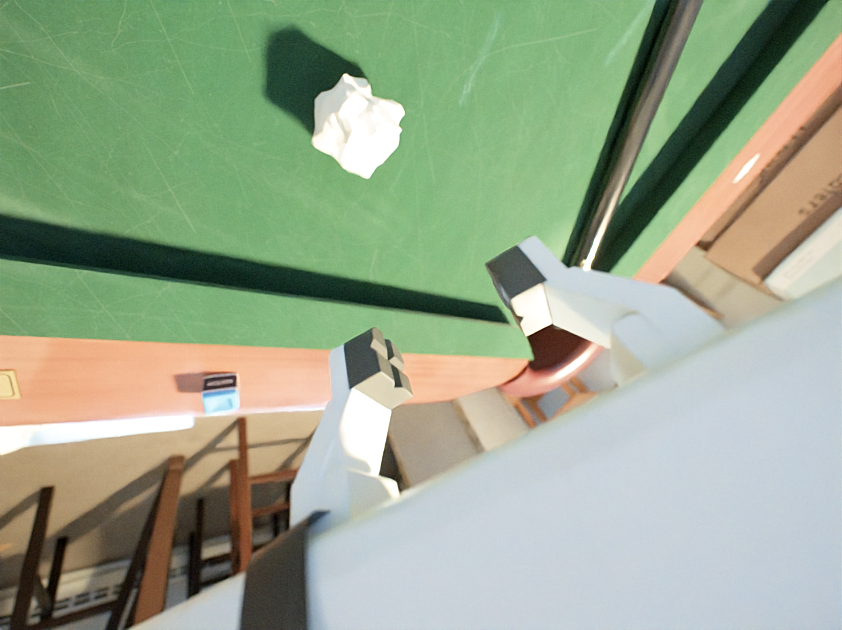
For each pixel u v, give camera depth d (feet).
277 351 0.883
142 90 0.571
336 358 0.279
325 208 0.828
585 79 0.899
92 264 0.700
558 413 5.394
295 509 0.209
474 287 1.242
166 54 0.557
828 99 3.139
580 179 1.120
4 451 1.306
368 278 1.016
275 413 4.818
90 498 4.374
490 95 0.821
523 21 0.748
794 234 3.182
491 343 1.289
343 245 0.912
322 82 0.667
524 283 0.240
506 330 1.281
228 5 0.551
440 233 1.022
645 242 1.292
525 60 0.803
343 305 0.887
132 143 0.608
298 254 0.875
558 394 6.764
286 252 0.858
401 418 4.582
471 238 1.086
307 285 0.944
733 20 0.975
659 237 1.306
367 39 0.654
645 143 1.140
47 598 3.908
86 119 0.566
